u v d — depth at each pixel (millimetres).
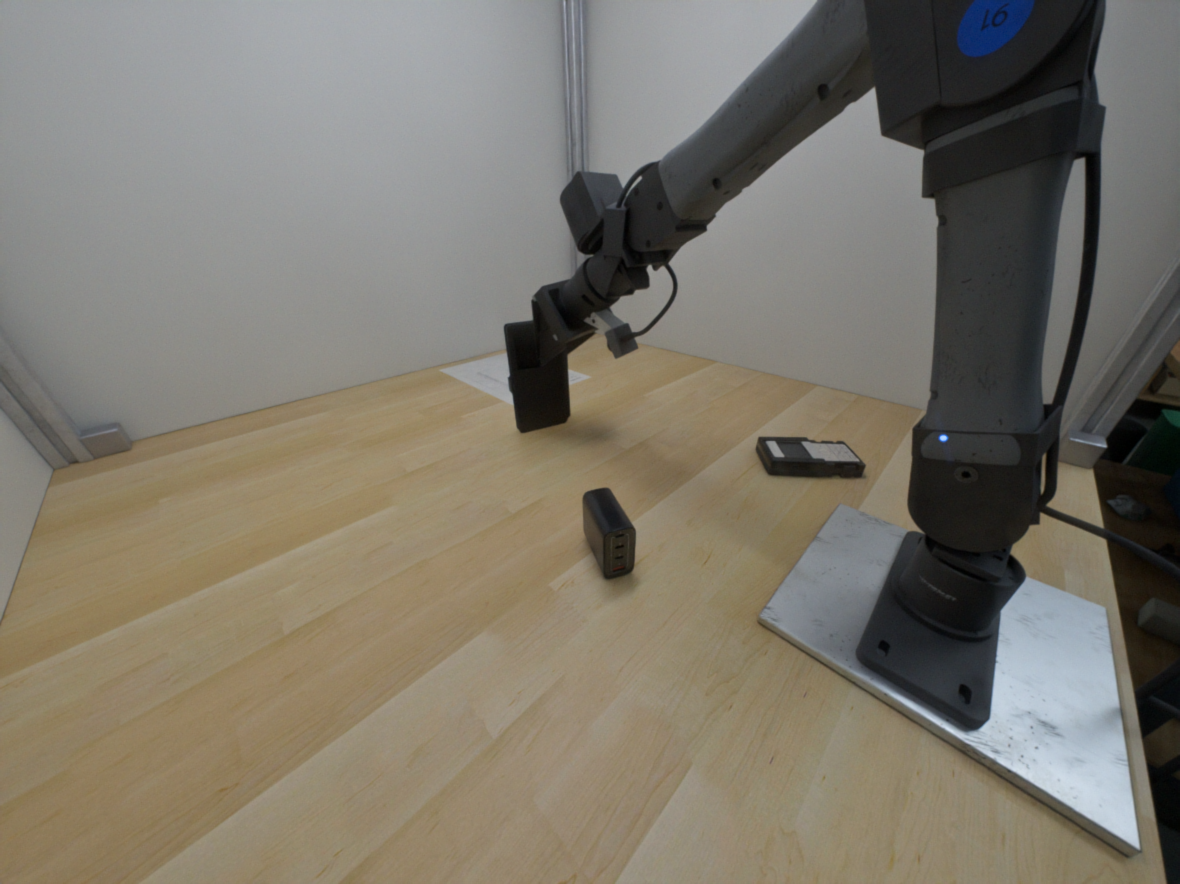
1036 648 300
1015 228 208
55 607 352
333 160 676
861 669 287
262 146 611
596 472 535
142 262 568
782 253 763
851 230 675
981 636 292
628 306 1073
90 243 530
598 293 474
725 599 354
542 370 602
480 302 959
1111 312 516
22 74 454
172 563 397
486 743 257
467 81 775
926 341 661
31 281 507
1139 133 453
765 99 271
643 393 777
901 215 624
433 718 271
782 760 248
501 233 935
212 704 279
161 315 599
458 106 780
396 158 738
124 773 244
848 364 755
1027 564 385
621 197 390
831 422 659
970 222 219
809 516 451
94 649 316
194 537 430
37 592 366
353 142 686
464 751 254
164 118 536
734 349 906
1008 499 247
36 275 509
